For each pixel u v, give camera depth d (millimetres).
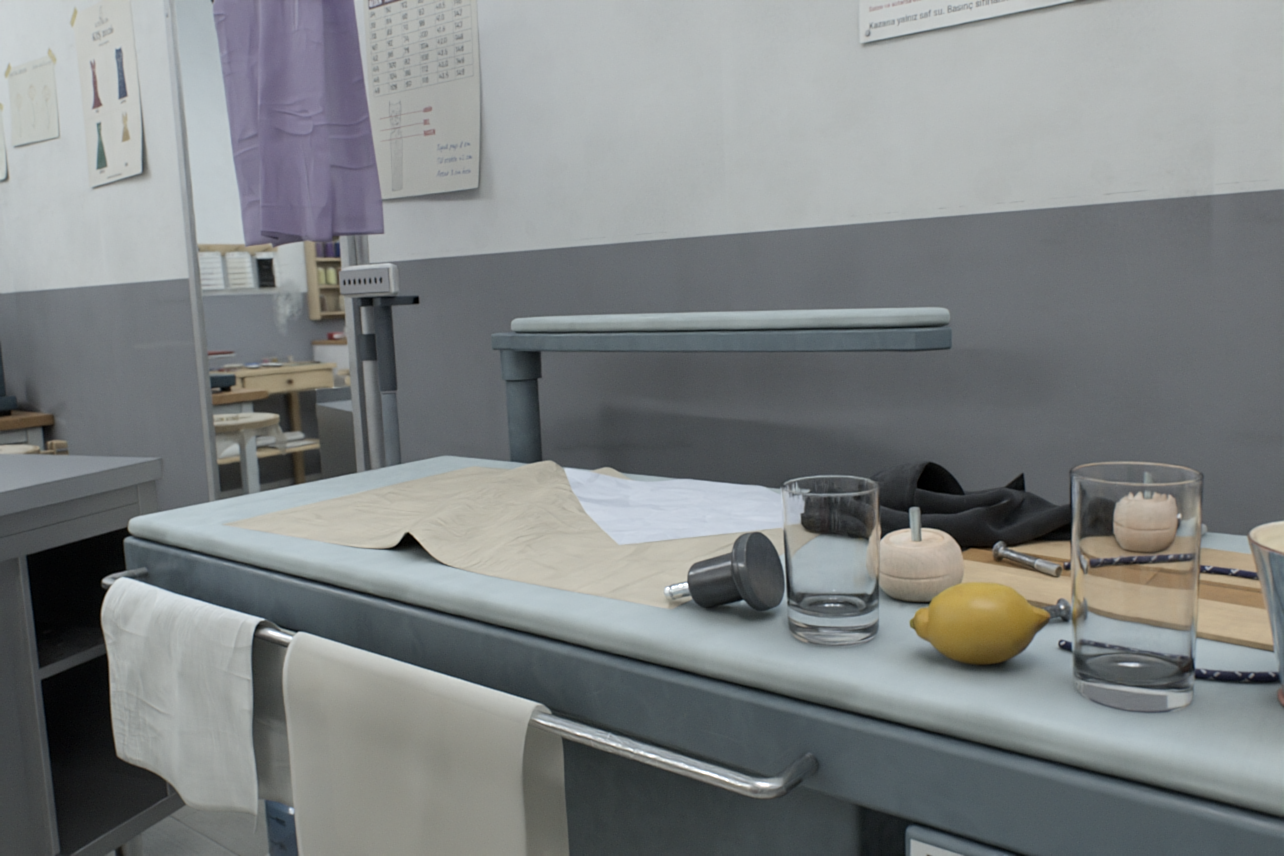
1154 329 1113
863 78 1287
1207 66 1053
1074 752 517
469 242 1770
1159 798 492
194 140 2263
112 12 2444
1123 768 503
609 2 1521
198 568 1052
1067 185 1151
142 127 2422
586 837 870
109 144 2523
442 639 817
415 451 1929
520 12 1633
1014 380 1214
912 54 1244
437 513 1025
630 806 833
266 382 2197
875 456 1338
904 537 751
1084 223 1145
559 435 1690
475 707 724
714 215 1450
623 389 1592
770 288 1407
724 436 1484
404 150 1840
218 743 946
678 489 1169
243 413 2270
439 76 1765
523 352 1477
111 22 2453
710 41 1420
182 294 2397
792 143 1360
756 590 692
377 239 1925
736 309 1445
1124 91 1104
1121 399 1142
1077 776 516
